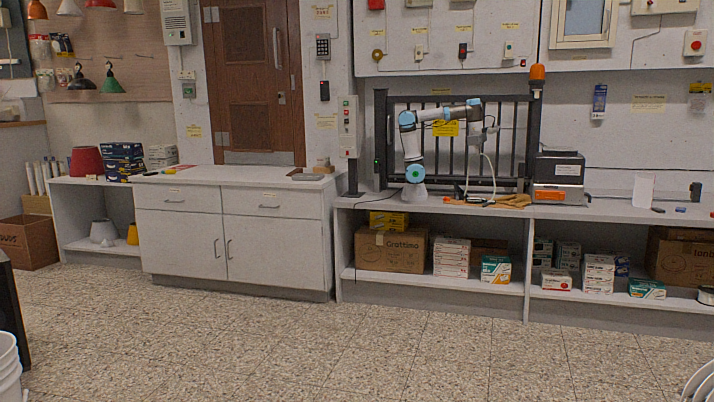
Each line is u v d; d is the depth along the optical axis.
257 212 2.467
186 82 2.905
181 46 2.859
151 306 2.537
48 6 3.239
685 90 2.313
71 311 2.500
